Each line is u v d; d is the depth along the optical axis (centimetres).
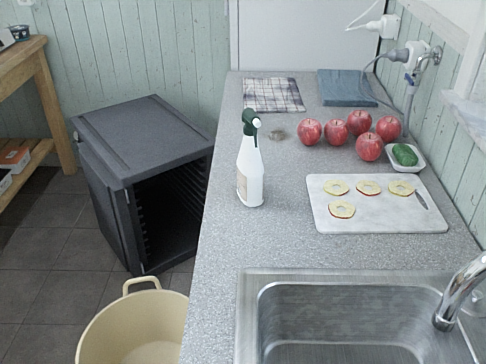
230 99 147.5
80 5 214.5
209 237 90.1
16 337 170.3
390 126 118.5
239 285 78.9
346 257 85.5
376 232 91.2
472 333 71.0
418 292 80.4
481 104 93.6
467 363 69.2
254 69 170.1
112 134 187.3
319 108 142.1
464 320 73.1
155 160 170.0
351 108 142.2
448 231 92.1
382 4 154.7
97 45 226.6
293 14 157.3
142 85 239.7
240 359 66.7
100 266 202.0
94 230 222.9
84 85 240.4
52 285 192.4
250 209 97.9
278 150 119.6
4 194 209.1
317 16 157.6
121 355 161.4
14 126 256.9
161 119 199.4
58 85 240.6
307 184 105.0
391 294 81.0
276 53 166.1
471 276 43.0
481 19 88.2
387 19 141.2
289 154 117.9
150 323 164.0
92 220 229.4
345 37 162.0
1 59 190.6
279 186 105.4
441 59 110.4
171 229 215.8
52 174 265.3
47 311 180.7
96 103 246.9
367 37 161.9
